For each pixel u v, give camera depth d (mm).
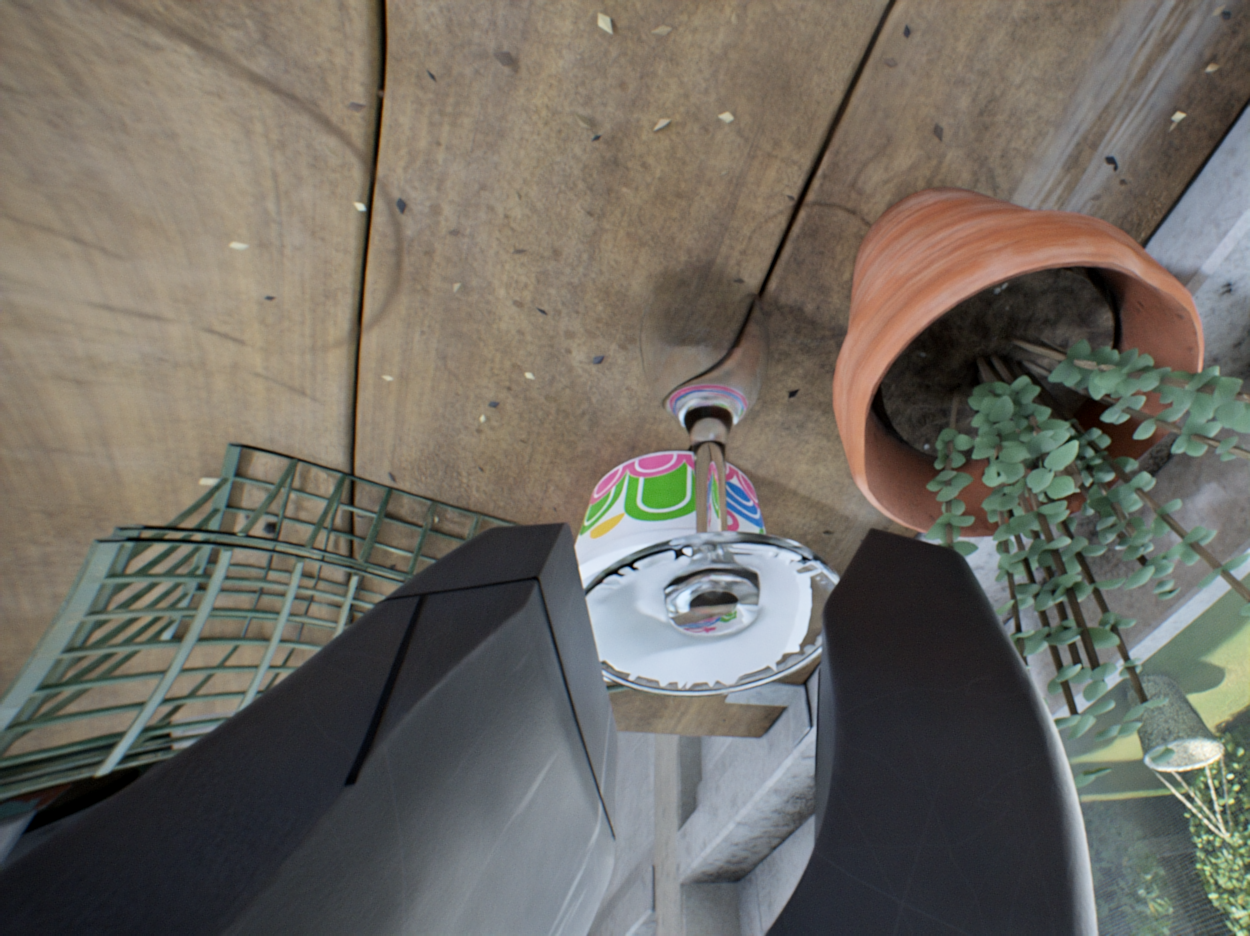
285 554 214
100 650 226
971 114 208
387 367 226
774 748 444
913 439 201
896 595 88
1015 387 160
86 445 226
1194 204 239
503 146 188
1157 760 138
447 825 70
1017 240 145
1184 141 227
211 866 52
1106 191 235
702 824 530
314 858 53
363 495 259
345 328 213
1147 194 238
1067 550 159
